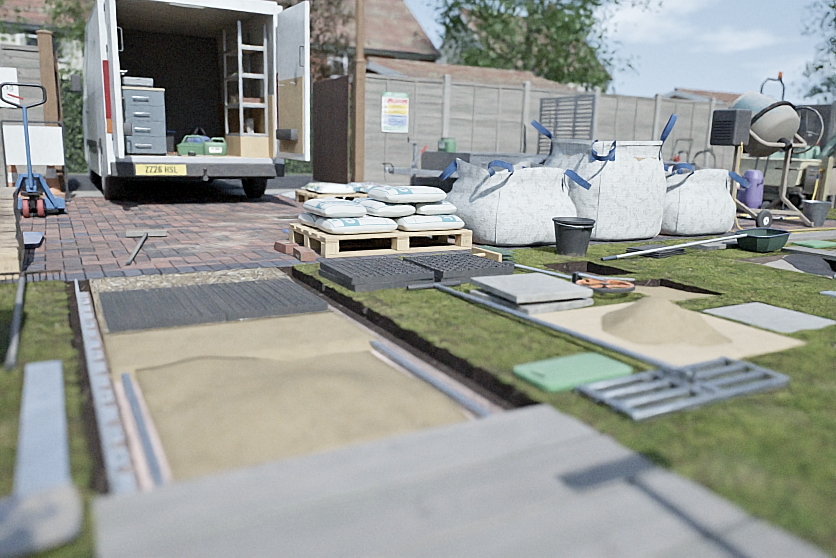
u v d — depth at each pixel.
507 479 1.592
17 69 7.880
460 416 2.120
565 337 2.777
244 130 8.412
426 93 10.545
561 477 1.609
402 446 1.749
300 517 1.407
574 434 1.852
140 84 7.295
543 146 11.029
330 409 1.961
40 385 2.039
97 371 2.426
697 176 6.093
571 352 2.590
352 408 1.982
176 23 8.952
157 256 4.386
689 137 13.642
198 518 1.392
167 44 9.833
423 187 5.019
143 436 1.863
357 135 10.026
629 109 12.698
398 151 10.503
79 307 3.034
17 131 7.394
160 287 3.540
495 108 11.228
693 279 4.098
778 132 6.863
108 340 2.720
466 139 11.066
